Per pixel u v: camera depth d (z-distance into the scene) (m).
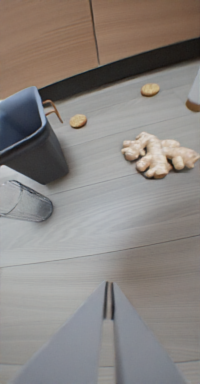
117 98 0.380
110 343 0.145
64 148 0.327
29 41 0.279
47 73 0.348
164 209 0.203
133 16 0.267
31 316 0.176
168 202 0.207
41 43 0.286
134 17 0.269
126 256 0.186
